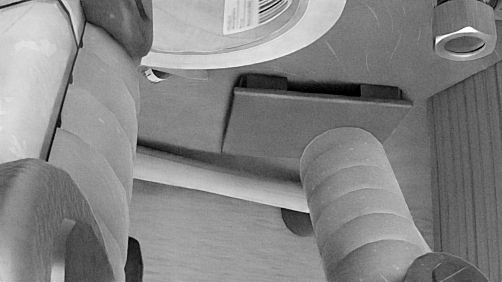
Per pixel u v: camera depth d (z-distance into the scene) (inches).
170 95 16.66
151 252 23.25
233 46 10.43
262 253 24.99
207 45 10.59
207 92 16.44
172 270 23.37
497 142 13.97
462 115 15.09
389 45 14.00
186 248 23.83
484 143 14.31
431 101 16.14
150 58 10.83
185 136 19.18
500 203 13.55
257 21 10.32
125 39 2.47
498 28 13.09
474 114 14.75
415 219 28.39
